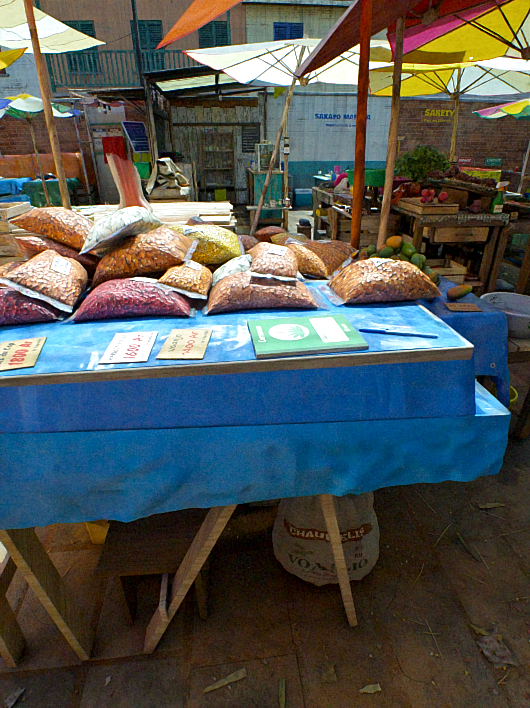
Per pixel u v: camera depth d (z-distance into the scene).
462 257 3.498
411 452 0.757
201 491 0.735
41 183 7.244
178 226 1.062
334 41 2.086
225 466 0.724
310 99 8.675
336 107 8.811
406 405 0.734
